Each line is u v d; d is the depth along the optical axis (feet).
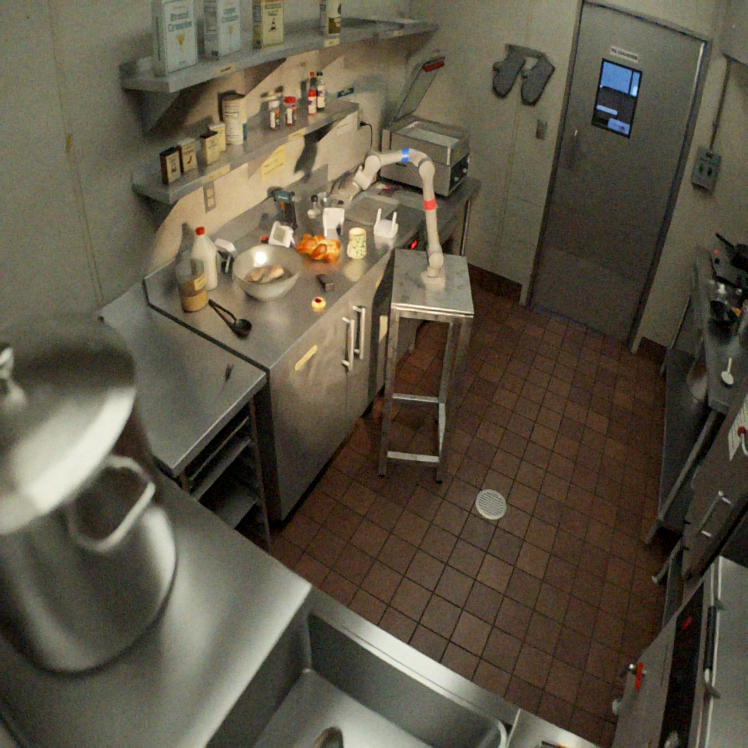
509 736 3.216
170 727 1.245
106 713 1.236
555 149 10.707
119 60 5.099
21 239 4.703
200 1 5.824
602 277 11.590
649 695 4.685
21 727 1.116
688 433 8.807
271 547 7.628
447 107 11.615
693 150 8.995
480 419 9.926
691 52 8.220
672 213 9.857
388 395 7.833
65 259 5.342
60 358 1.248
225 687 1.358
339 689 4.352
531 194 11.524
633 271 11.084
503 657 6.553
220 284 7.172
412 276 7.490
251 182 8.084
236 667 1.407
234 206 7.897
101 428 1.149
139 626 1.404
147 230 6.418
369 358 8.744
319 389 7.354
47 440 1.066
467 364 11.106
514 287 12.875
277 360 6.056
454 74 11.132
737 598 3.934
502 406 10.220
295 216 8.429
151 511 1.418
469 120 11.487
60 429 1.096
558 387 10.732
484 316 12.466
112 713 1.240
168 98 5.297
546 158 10.930
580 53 9.539
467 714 3.413
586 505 8.497
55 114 4.599
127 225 6.076
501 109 10.956
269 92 7.725
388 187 10.926
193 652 1.423
